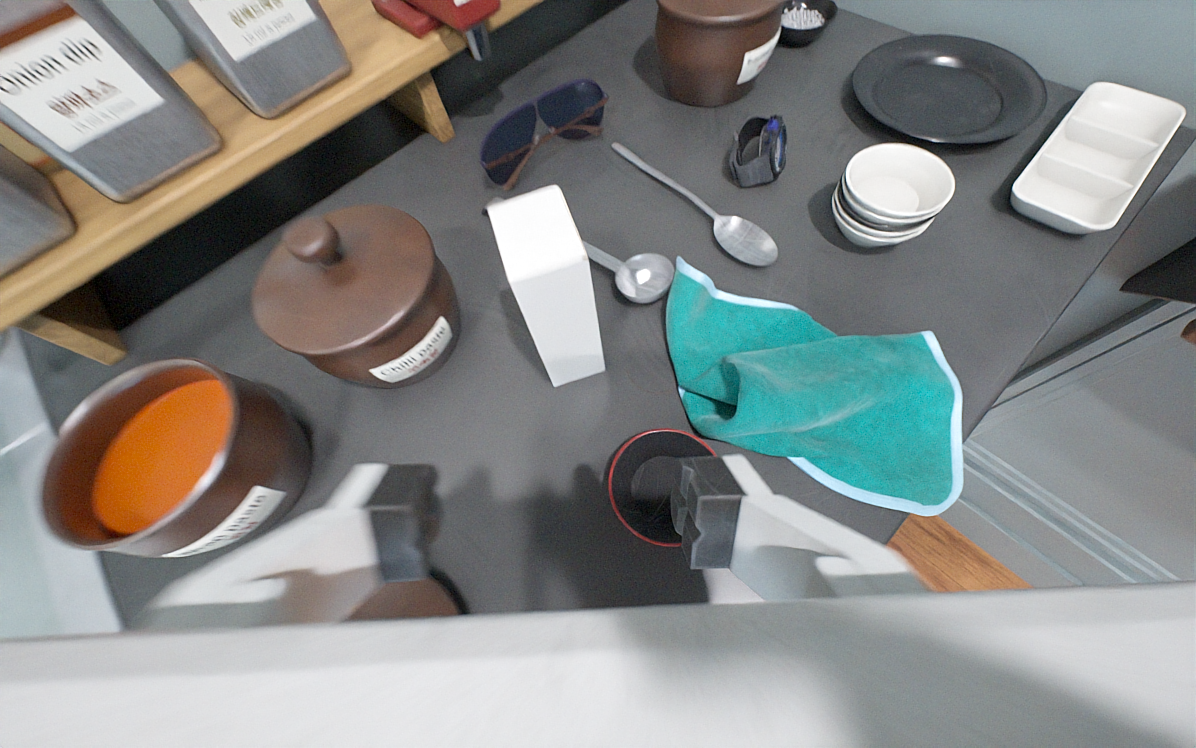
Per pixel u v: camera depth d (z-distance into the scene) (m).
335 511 0.077
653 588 0.279
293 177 0.488
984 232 0.367
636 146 0.454
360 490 0.083
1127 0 0.385
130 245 0.347
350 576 0.078
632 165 0.443
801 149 0.429
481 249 0.415
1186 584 0.054
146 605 0.305
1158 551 0.718
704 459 0.095
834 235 0.381
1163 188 0.444
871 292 0.354
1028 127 0.412
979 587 0.998
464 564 0.296
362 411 0.354
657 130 0.461
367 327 0.275
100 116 0.301
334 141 0.508
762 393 0.279
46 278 0.325
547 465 0.319
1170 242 0.467
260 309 0.290
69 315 0.373
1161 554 0.718
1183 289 0.392
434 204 0.447
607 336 0.361
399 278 0.286
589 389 0.342
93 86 0.291
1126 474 0.671
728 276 0.374
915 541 1.050
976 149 0.407
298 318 0.278
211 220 0.471
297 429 0.323
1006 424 0.767
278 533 0.071
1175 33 0.379
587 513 0.302
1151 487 0.656
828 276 0.364
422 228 0.309
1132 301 0.524
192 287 0.431
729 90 0.447
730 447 0.312
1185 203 0.440
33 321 0.343
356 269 0.284
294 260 0.294
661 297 0.372
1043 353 0.640
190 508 0.247
